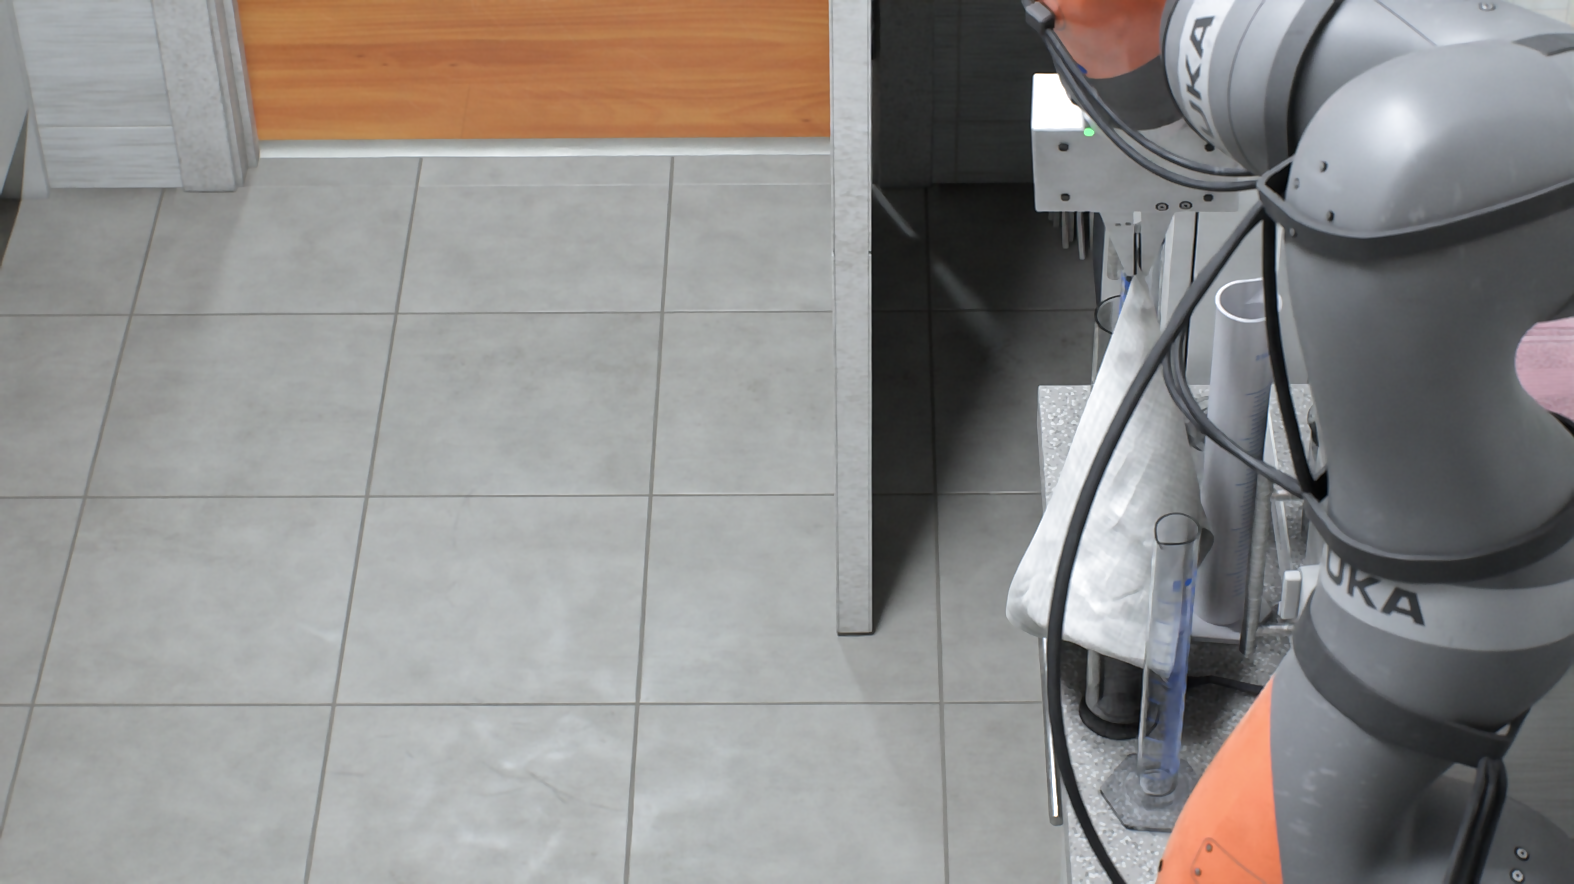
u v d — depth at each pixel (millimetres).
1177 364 1693
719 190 4281
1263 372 2238
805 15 4582
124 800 3483
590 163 4327
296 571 3747
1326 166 1510
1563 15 2397
